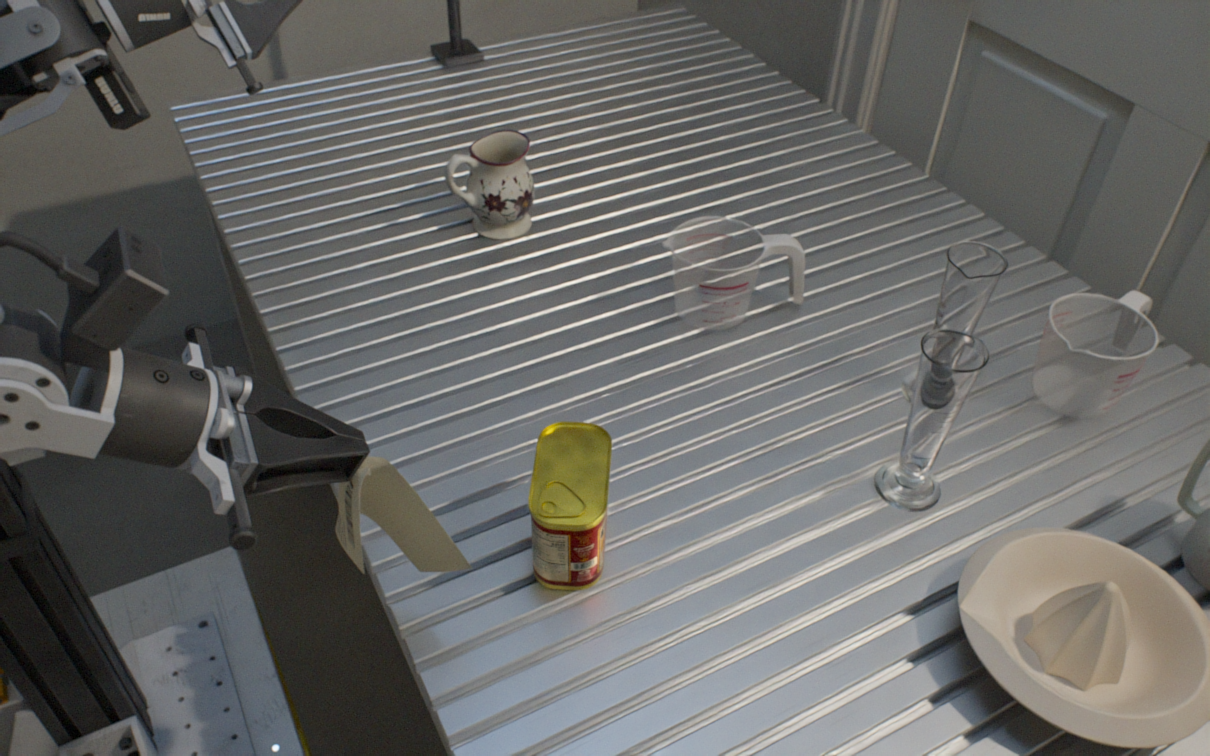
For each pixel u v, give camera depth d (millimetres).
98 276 459
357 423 882
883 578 770
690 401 908
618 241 1096
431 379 920
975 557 737
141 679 920
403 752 1379
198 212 1892
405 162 1221
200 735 885
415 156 1223
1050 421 902
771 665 706
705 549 782
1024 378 944
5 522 648
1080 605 677
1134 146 1180
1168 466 863
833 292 1037
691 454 858
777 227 1126
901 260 1084
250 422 543
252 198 1141
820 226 1130
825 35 1601
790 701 686
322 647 1499
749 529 798
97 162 1743
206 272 1978
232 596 1006
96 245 1833
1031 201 1345
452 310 997
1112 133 1212
